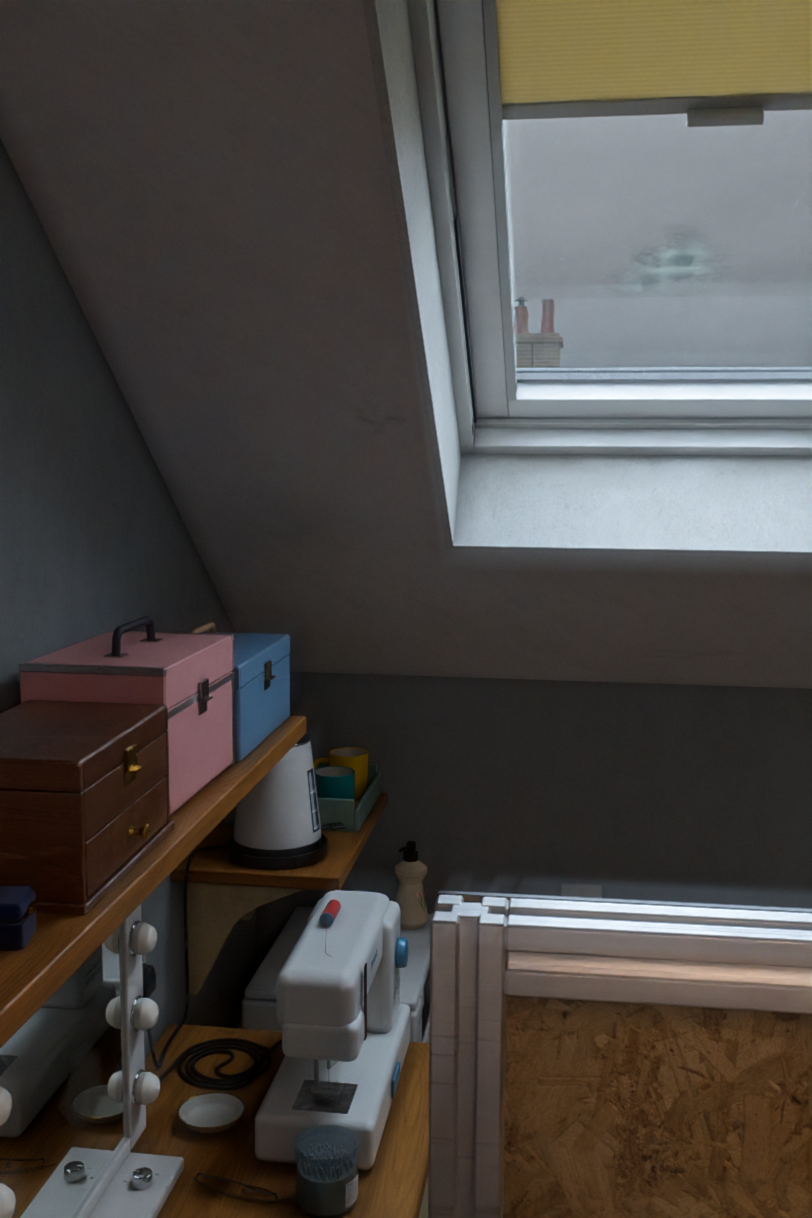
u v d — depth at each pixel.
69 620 1.676
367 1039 1.912
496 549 2.126
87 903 1.167
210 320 1.689
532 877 2.599
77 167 1.477
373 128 1.387
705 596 2.197
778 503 2.096
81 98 1.389
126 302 1.674
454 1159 0.664
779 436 2.139
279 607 2.381
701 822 2.531
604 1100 0.690
